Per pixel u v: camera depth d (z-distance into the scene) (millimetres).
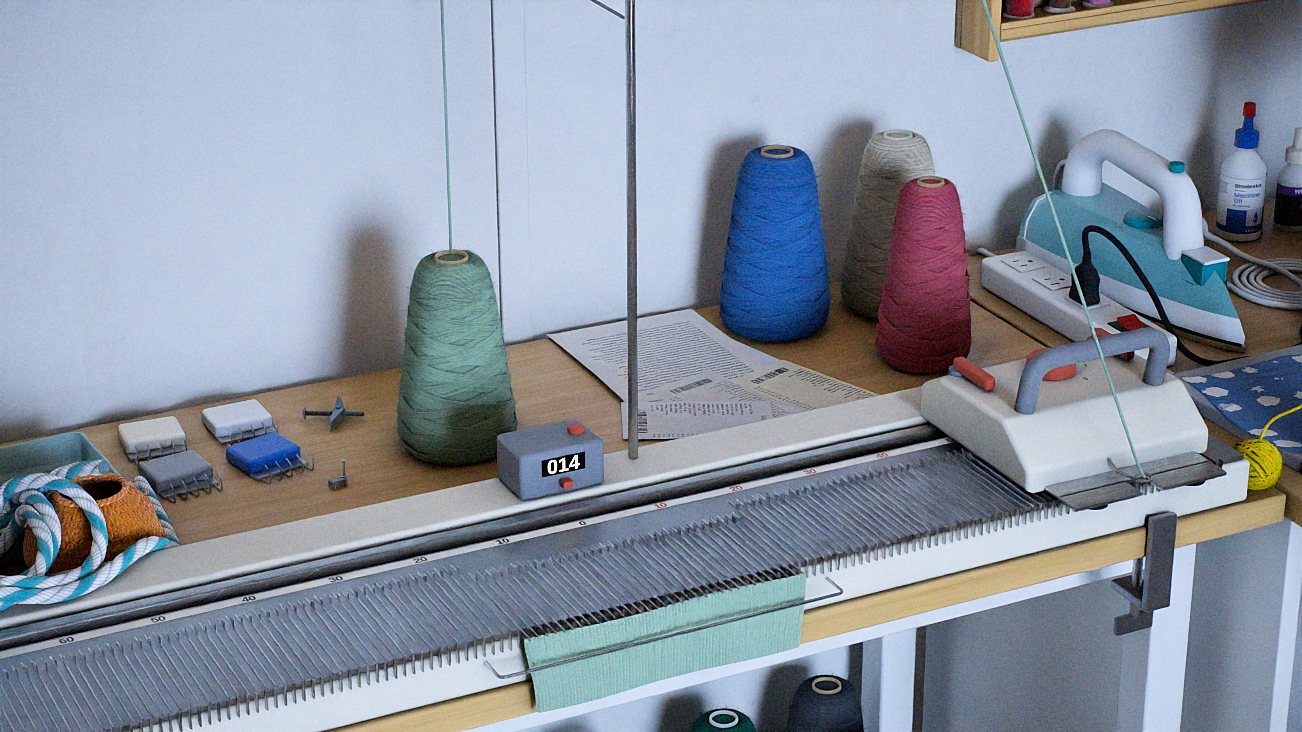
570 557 1917
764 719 2705
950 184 2278
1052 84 2578
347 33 2223
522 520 1957
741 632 1882
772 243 2347
